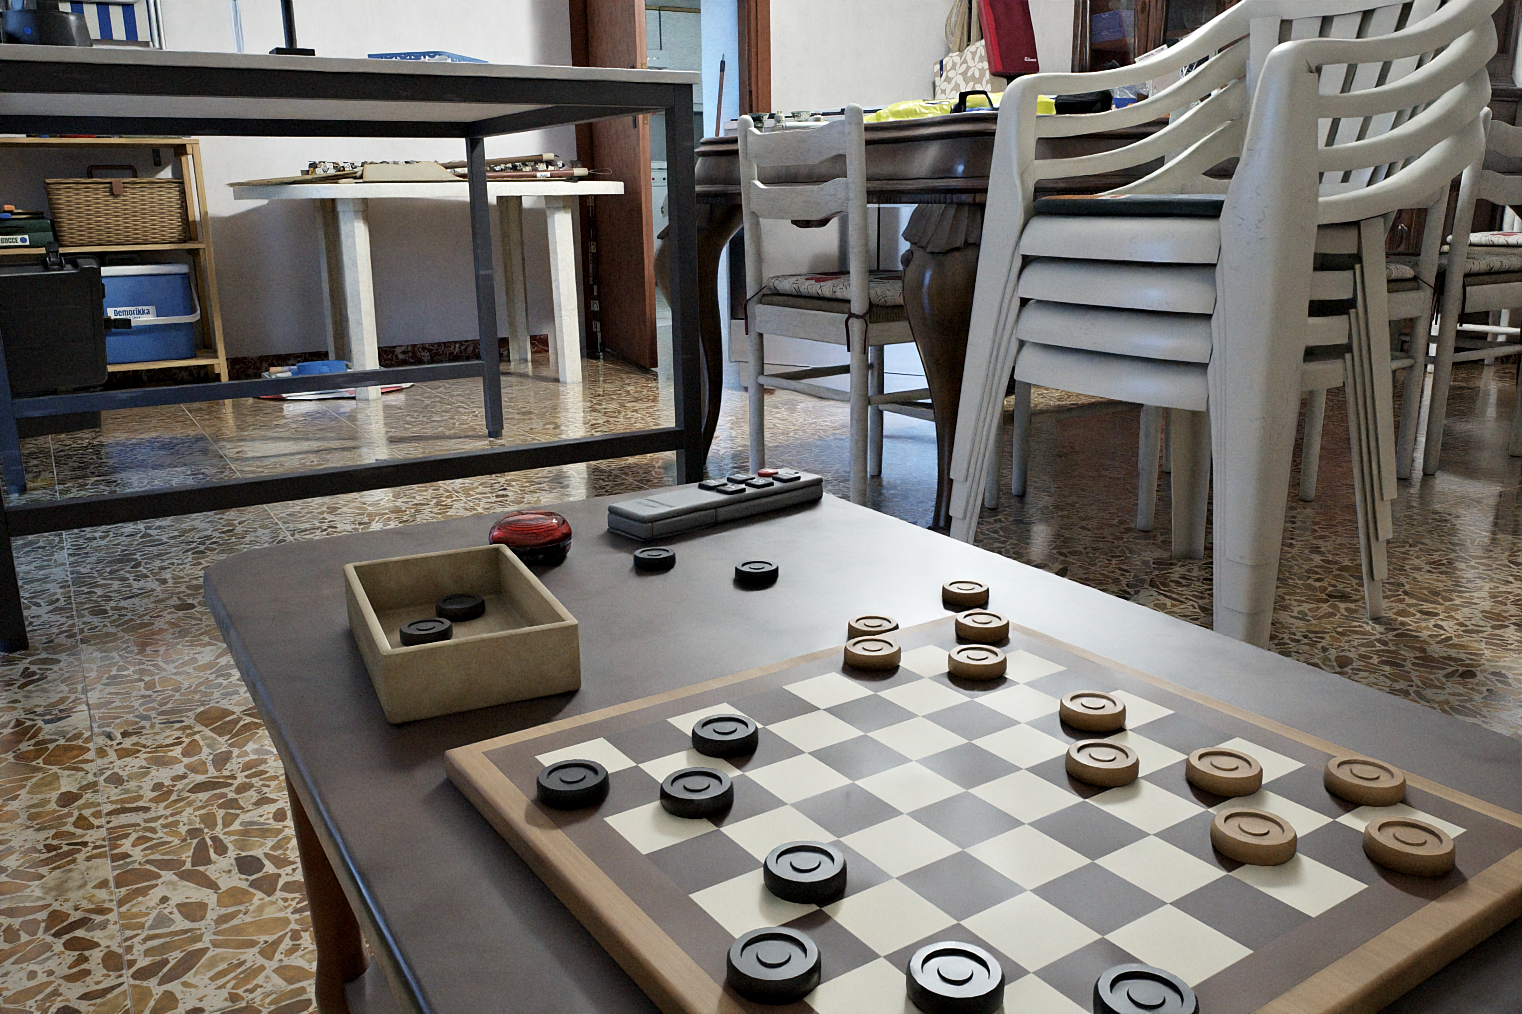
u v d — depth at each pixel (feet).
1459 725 1.716
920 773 1.513
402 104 8.564
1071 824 1.386
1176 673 1.915
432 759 1.662
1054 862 1.309
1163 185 6.673
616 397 13.557
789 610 2.233
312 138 15.439
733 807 1.437
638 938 1.188
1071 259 6.001
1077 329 5.818
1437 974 1.177
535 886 1.352
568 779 1.461
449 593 2.247
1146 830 1.371
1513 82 14.534
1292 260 4.930
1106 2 19.075
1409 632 6.081
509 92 6.795
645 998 1.160
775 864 1.266
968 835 1.366
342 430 11.867
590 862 1.325
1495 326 13.704
